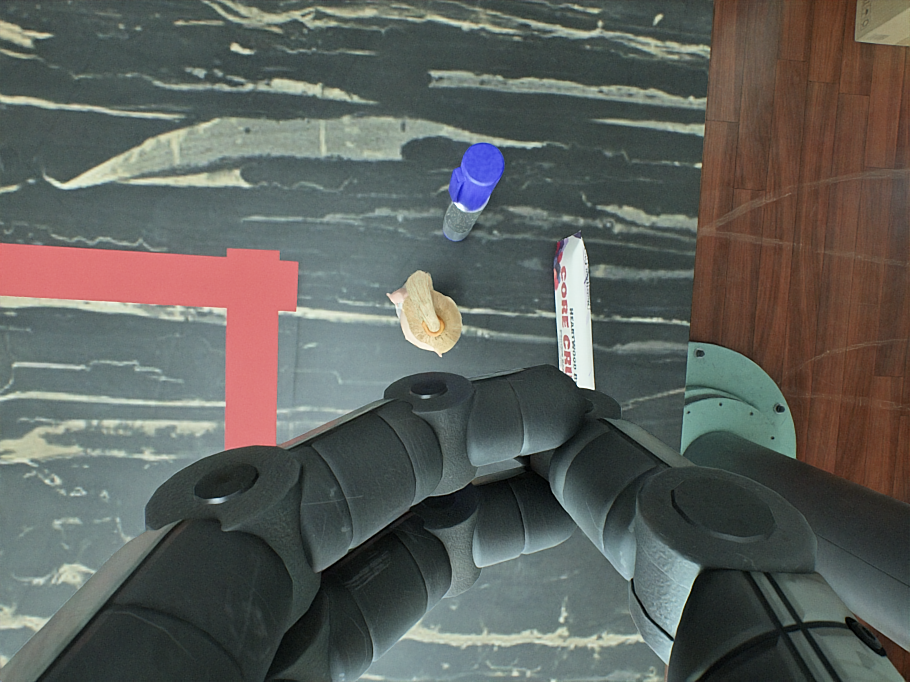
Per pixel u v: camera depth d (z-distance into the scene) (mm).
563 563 315
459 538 79
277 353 293
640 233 306
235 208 287
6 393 283
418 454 66
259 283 290
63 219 280
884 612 534
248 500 51
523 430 76
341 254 293
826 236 1100
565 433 79
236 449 61
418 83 291
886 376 1132
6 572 289
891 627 532
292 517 53
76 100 277
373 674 310
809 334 1111
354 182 291
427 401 73
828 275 1106
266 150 286
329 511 56
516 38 294
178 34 279
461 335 301
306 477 57
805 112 1080
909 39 1061
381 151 291
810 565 51
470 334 302
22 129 275
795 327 1107
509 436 75
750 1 1056
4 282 279
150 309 286
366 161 291
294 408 296
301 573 55
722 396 965
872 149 1097
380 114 290
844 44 1078
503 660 316
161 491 54
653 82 302
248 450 61
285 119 286
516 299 303
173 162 283
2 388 283
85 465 289
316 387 296
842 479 688
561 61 296
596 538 71
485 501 84
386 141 291
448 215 242
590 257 305
